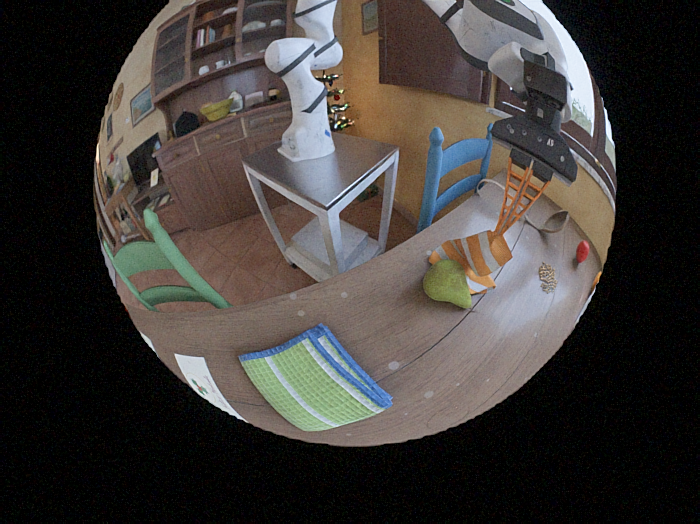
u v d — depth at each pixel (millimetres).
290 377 92
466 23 118
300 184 419
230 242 1126
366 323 176
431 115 870
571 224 212
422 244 283
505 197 141
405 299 202
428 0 156
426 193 352
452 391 60
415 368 111
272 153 593
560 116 72
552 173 90
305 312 187
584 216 173
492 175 637
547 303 99
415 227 1288
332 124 1516
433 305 187
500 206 344
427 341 142
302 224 1341
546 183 96
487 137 442
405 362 121
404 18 563
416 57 655
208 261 930
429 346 135
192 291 173
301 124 486
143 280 433
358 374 107
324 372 107
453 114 738
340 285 227
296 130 497
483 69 182
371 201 1566
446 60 546
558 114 72
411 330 161
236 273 906
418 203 1206
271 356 112
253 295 797
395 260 261
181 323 99
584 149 169
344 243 812
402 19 574
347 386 91
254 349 123
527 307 122
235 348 113
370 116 1415
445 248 259
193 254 942
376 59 1070
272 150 618
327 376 103
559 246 183
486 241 159
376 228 1301
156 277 576
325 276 759
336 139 674
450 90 603
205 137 875
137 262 90
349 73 1463
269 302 192
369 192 1554
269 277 927
